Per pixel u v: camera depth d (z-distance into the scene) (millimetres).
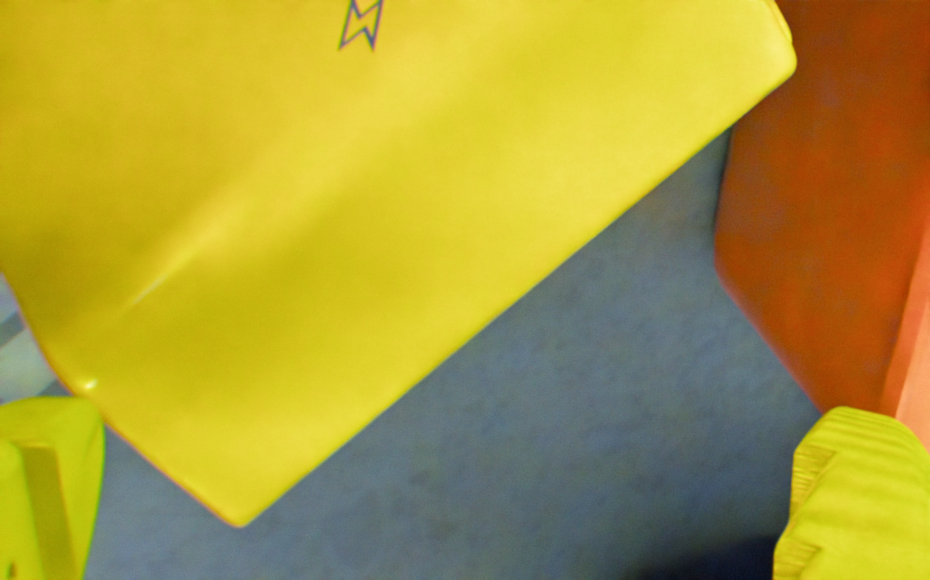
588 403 287
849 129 243
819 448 114
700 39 180
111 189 169
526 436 283
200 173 166
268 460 176
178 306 162
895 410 230
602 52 174
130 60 179
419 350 180
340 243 168
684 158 187
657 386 294
